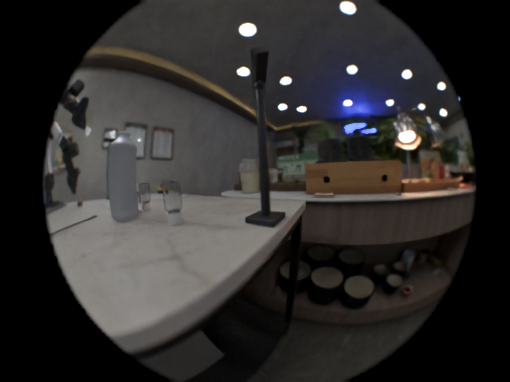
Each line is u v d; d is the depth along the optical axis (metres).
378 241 0.365
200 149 1.996
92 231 0.089
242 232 0.191
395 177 0.397
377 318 0.252
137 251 0.099
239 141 2.917
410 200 0.285
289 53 1.195
